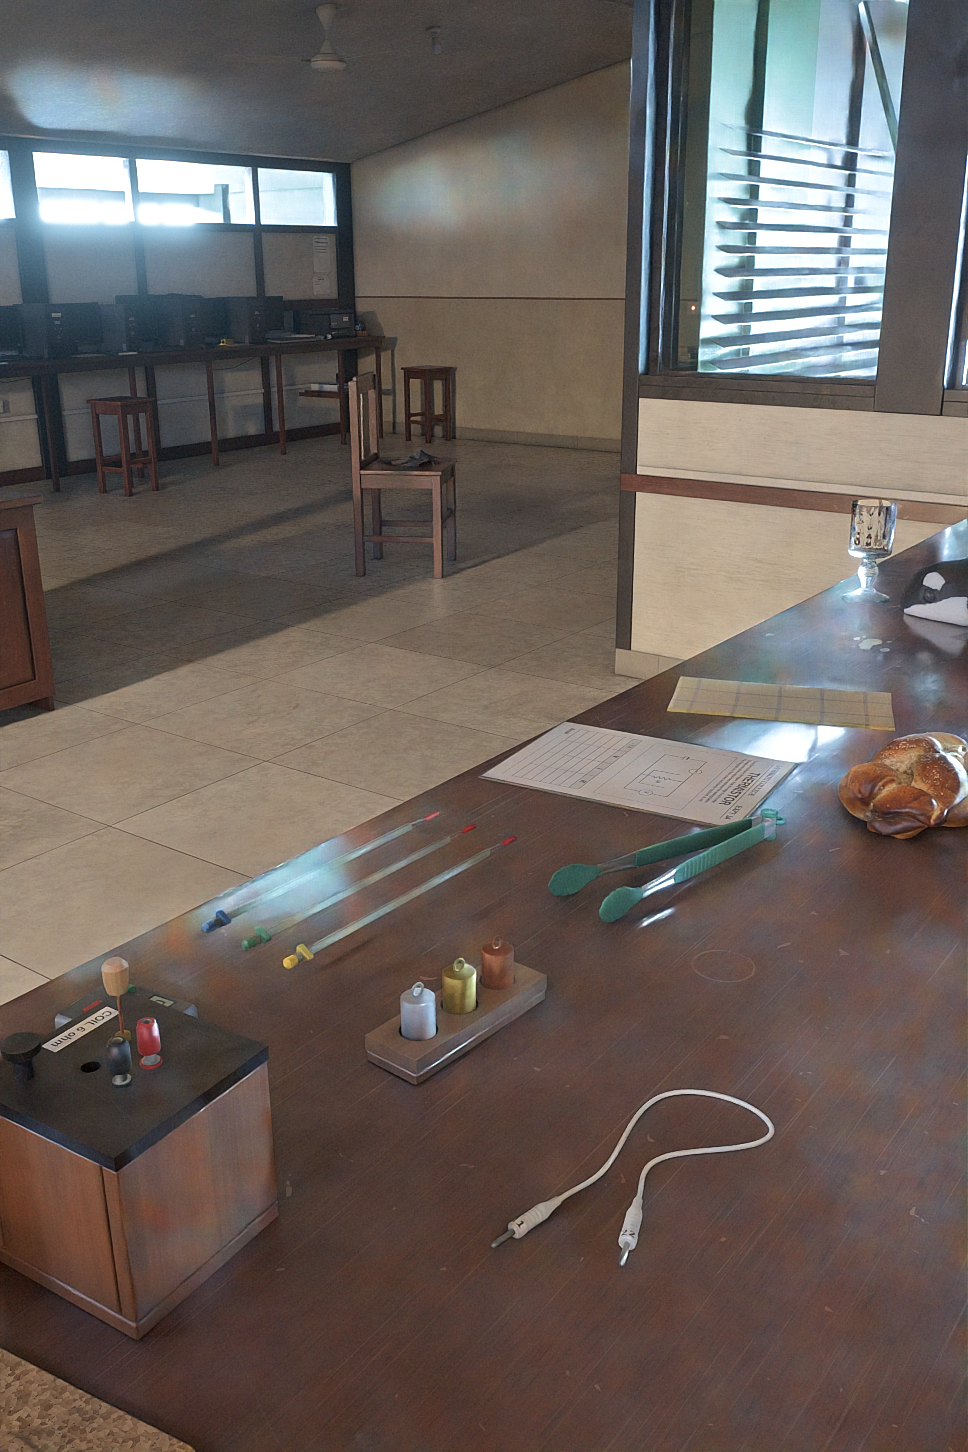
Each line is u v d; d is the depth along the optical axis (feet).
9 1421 2.079
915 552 8.414
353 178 36.881
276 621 18.229
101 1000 3.211
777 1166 2.705
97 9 21.973
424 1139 2.800
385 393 38.359
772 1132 2.796
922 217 12.229
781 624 6.762
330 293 37.292
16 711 14.619
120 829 11.518
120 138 30.103
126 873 10.679
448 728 13.958
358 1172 2.699
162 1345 2.265
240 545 23.234
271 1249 2.488
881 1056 3.076
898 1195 2.615
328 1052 3.114
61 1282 2.359
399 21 25.435
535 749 5.023
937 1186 2.639
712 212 14.144
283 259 35.583
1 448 29.720
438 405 37.333
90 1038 2.469
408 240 36.356
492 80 30.907
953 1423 2.095
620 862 3.969
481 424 36.628
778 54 14.679
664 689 5.746
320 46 26.095
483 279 35.256
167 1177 2.260
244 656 16.605
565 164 32.860
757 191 14.702
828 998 3.322
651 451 14.667
